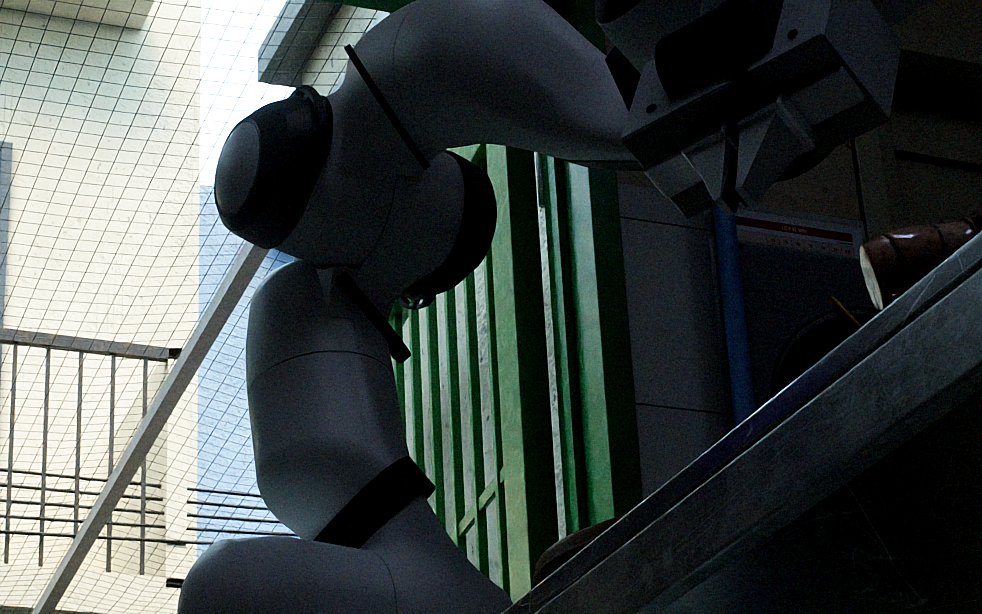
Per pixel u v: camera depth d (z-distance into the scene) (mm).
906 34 3093
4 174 9983
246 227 1602
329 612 1471
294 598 1463
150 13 10689
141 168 10312
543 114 1496
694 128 1172
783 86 1142
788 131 1137
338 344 1615
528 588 2678
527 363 2799
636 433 2643
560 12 2929
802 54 1127
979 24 3169
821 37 1118
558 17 1527
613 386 2658
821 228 2880
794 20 1150
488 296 3003
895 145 3125
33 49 10358
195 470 9778
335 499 1575
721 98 1156
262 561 1469
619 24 1328
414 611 1511
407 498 1564
